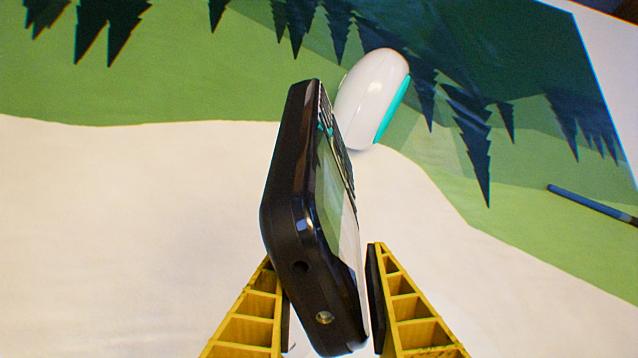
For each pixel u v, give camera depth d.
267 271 0.138
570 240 0.524
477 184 0.518
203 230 0.389
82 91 0.412
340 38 0.556
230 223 0.400
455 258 0.460
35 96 0.395
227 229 0.396
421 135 0.525
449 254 0.460
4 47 0.407
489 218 0.500
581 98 0.665
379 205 0.460
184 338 0.345
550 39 0.713
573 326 0.469
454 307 0.433
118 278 0.349
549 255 0.503
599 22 0.794
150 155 0.405
